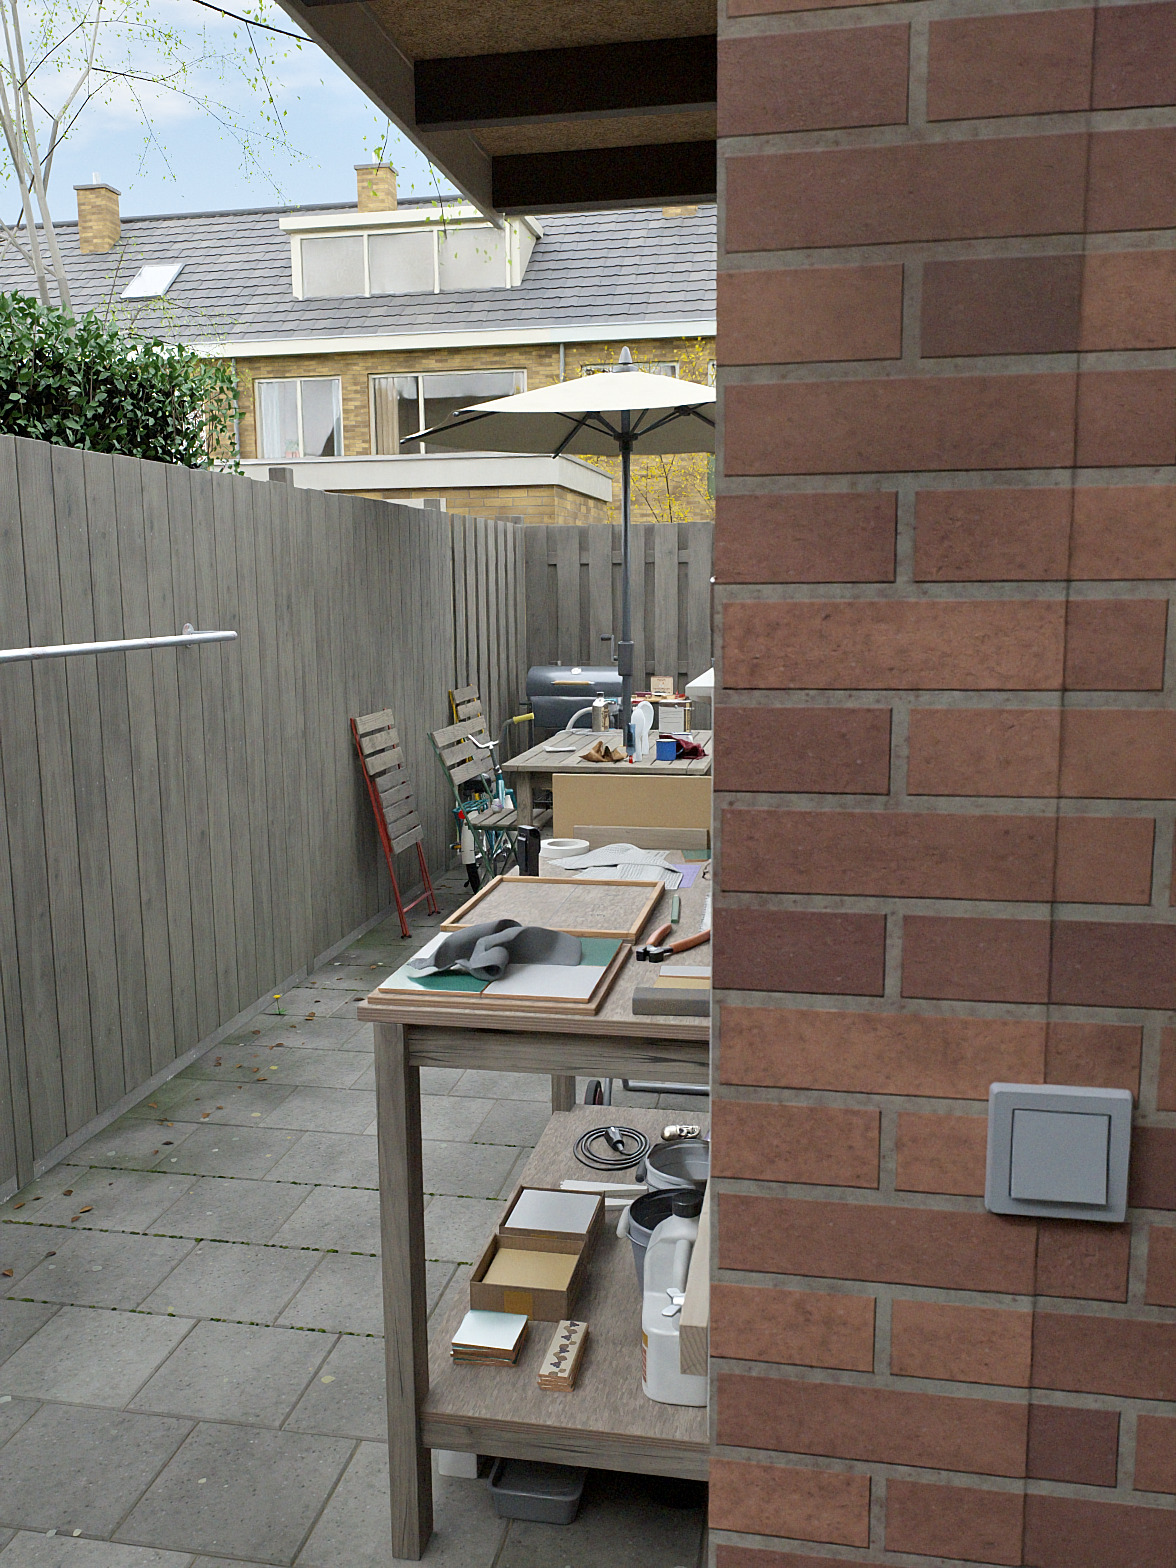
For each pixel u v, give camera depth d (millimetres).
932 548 759
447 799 6671
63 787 3345
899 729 778
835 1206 831
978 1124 805
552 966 1958
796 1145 830
